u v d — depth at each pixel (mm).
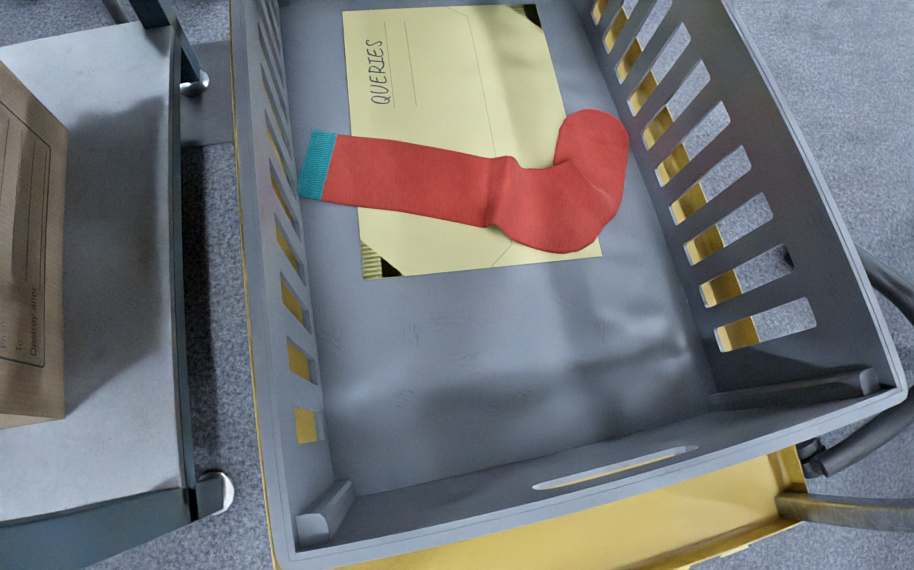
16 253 490
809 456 672
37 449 503
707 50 433
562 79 616
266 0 514
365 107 576
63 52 688
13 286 475
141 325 561
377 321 494
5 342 446
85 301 566
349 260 514
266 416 265
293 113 572
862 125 957
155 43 702
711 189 871
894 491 700
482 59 606
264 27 490
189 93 856
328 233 523
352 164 550
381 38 609
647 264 536
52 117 605
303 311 489
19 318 475
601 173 569
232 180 813
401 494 397
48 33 896
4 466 493
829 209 338
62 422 516
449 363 485
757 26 1028
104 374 539
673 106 929
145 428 523
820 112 958
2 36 889
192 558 617
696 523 458
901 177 919
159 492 457
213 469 660
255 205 308
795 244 371
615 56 586
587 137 585
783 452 481
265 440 261
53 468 498
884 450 724
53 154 596
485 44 615
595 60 630
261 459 432
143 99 667
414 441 457
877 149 939
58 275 564
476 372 483
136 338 556
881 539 672
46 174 573
